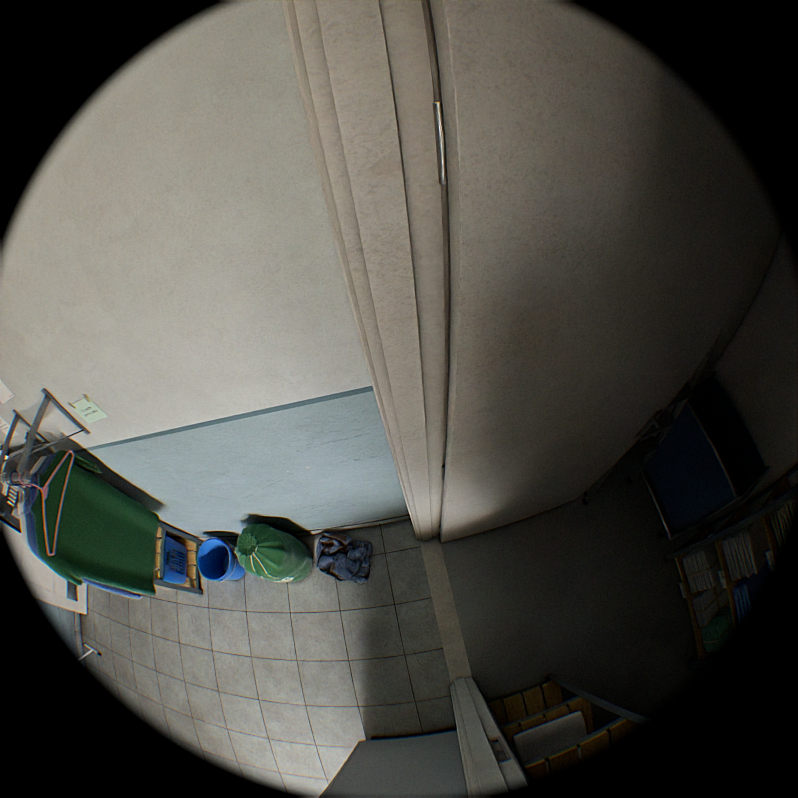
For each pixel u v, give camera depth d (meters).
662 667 0.745
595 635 1.099
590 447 0.921
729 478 0.814
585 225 0.297
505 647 1.196
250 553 1.206
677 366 0.634
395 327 0.427
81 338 0.448
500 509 1.284
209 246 0.422
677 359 0.603
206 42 0.154
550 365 0.504
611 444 0.975
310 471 1.089
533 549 1.551
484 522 1.444
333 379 0.736
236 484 1.097
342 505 1.429
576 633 1.146
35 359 0.415
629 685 0.767
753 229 0.267
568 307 0.402
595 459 1.066
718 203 0.243
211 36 0.148
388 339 0.442
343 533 1.770
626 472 1.506
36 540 0.362
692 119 0.144
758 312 0.759
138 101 0.180
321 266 0.508
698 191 0.236
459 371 0.471
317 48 0.150
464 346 0.431
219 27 0.140
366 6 0.113
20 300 0.288
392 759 0.604
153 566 0.928
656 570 1.228
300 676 1.161
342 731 0.903
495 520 1.474
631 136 0.196
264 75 0.235
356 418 0.876
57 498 0.532
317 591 1.534
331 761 0.725
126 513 0.892
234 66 0.207
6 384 0.400
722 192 0.224
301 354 0.656
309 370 0.698
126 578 0.734
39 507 0.430
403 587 1.521
